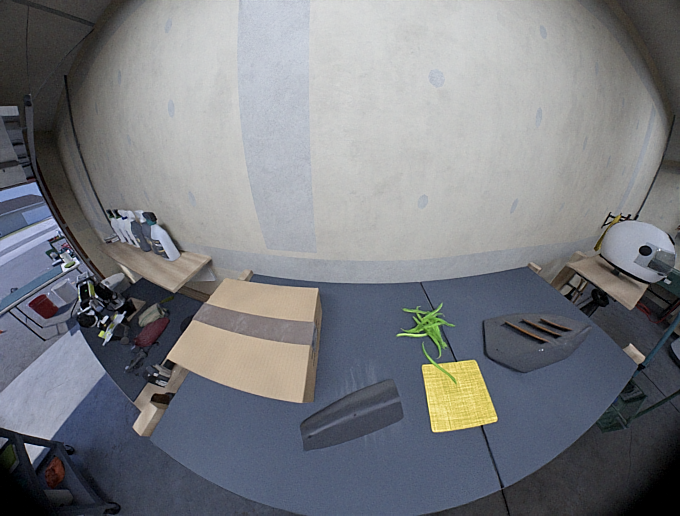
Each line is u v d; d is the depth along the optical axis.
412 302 0.410
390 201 0.371
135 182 0.405
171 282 0.364
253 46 0.219
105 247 0.443
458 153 0.300
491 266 0.455
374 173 0.344
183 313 0.622
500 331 0.238
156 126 0.300
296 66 0.245
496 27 0.137
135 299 0.567
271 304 0.288
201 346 0.171
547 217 0.335
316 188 0.371
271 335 0.221
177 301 0.687
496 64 0.183
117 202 0.480
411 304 0.403
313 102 0.282
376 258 0.457
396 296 0.440
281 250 0.472
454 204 0.358
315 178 0.360
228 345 0.187
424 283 0.478
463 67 0.207
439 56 0.207
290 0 0.166
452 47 0.190
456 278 0.475
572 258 0.343
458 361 0.218
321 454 0.093
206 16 0.164
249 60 0.235
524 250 0.411
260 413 0.146
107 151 0.336
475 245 0.414
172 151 0.340
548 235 0.368
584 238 0.349
